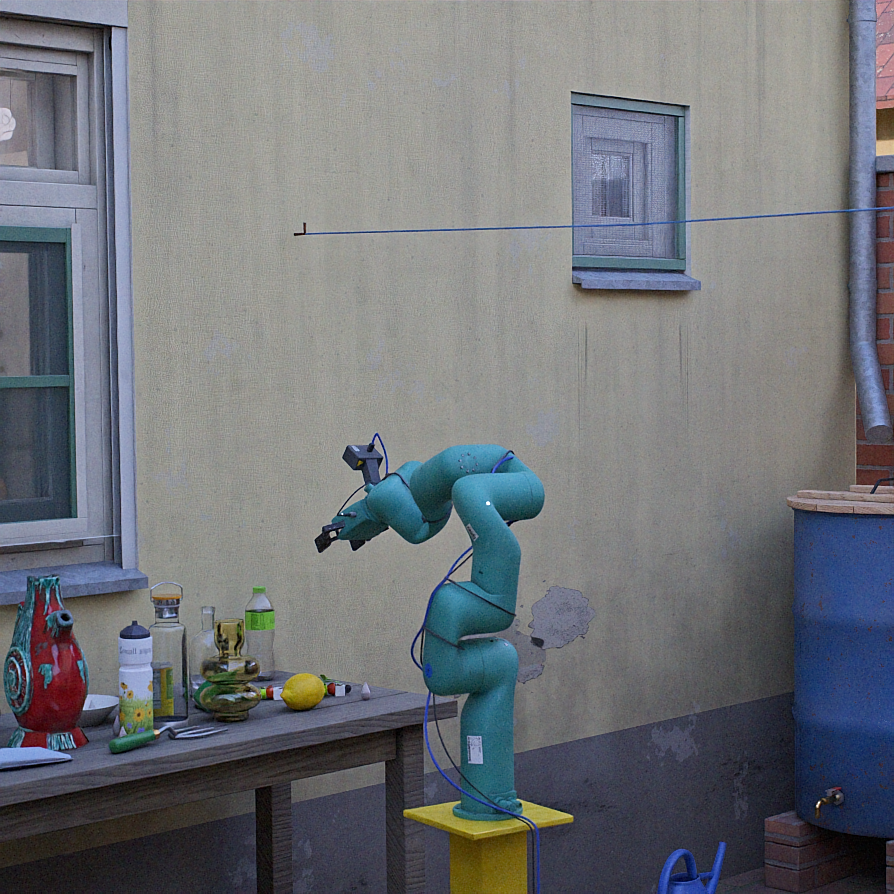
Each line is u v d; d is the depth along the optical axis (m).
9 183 4.079
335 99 4.629
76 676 3.606
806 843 5.616
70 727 3.650
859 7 5.998
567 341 5.222
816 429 6.028
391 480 3.833
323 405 4.629
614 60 5.323
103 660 4.214
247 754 3.712
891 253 6.057
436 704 4.059
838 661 5.456
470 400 4.972
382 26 4.727
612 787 5.401
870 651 5.401
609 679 5.379
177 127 4.311
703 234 5.614
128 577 4.218
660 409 5.500
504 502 3.513
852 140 6.036
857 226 6.035
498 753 3.529
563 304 5.206
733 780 5.783
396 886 4.097
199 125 4.353
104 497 4.265
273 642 4.542
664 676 5.545
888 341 6.079
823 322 6.038
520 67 5.066
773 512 5.885
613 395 5.358
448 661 3.468
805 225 5.959
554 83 5.158
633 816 5.467
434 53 4.851
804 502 5.521
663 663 5.541
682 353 5.562
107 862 4.235
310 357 4.597
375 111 4.719
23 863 4.088
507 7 5.027
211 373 4.395
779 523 5.908
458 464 3.592
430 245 4.859
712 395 5.663
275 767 3.850
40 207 4.134
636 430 5.430
